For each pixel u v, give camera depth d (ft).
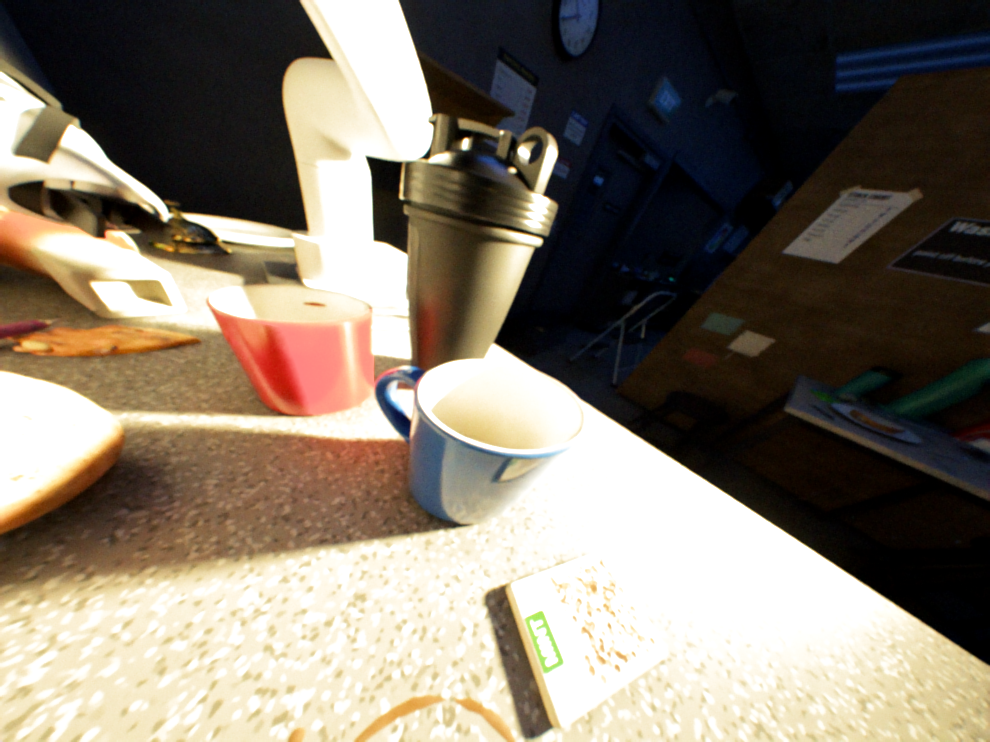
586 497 0.602
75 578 0.323
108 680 0.268
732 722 0.342
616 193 7.864
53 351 0.612
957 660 0.473
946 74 2.866
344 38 0.646
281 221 4.222
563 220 7.229
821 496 4.514
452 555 0.438
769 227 4.104
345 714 0.282
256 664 0.298
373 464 0.553
